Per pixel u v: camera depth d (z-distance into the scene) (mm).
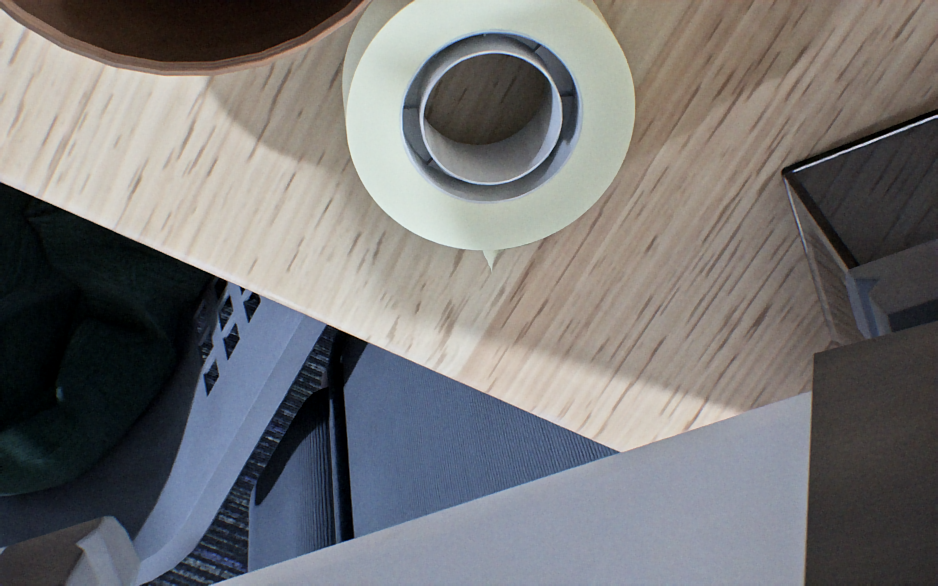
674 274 344
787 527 74
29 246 1209
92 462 1184
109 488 1205
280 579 88
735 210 338
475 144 325
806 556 53
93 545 138
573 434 742
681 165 332
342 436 1097
